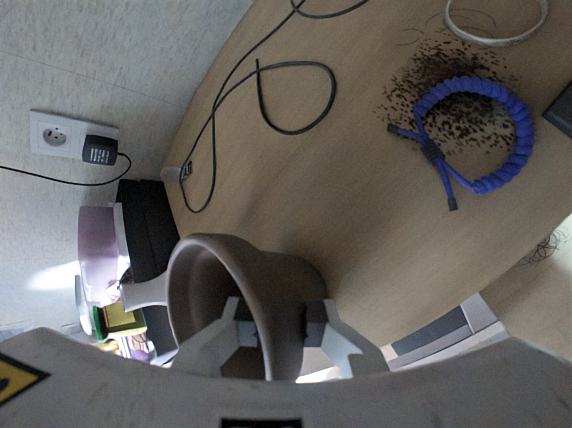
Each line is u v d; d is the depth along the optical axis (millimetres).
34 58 144
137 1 175
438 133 109
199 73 316
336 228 156
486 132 89
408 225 122
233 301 85
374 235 137
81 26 156
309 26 175
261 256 96
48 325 539
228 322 72
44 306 460
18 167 210
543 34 58
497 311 483
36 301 422
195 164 303
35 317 461
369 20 134
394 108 127
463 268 97
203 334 63
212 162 270
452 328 419
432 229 112
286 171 189
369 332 132
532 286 416
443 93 97
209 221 268
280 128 196
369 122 140
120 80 243
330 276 157
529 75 68
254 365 118
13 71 135
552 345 340
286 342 72
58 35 146
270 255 126
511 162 76
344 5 148
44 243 334
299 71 183
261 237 206
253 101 224
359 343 61
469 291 93
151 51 240
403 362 142
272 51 209
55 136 234
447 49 99
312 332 76
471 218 96
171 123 362
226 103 260
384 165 134
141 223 321
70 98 210
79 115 236
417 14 108
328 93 162
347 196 151
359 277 142
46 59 155
